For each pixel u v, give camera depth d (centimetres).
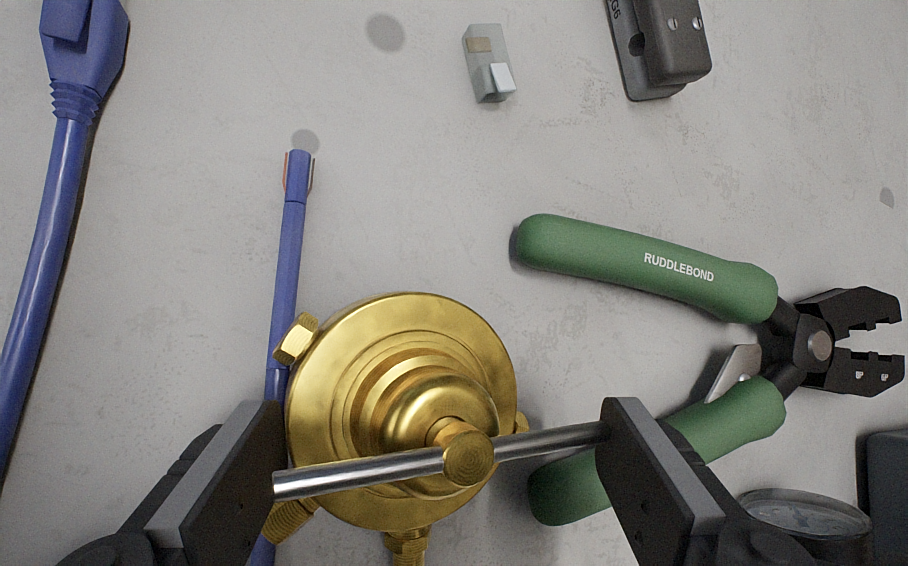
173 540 6.6
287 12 12.6
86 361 10.6
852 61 22.7
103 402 10.6
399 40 13.8
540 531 14.8
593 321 16.0
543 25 15.8
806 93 21.2
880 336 22.4
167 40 11.5
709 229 18.4
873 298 19.4
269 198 12.2
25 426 10.1
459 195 14.3
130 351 10.9
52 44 9.8
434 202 14.0
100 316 10.7
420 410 9.2
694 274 15.2
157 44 11.4
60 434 10.3
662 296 17.3
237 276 11.8
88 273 10.7
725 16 19.3
